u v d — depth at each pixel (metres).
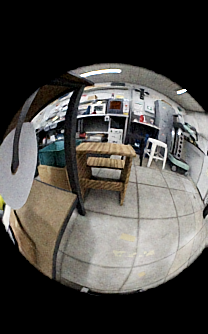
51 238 0.208
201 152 0.648
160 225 0.529
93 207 0.665
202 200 0.644
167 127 1.320
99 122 1.938
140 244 0.416
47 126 1.436
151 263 0.223
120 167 0.754
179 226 0.462
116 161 0.845
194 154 1.030
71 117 0.228
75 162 0.374
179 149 1.090
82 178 0.638
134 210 0.667
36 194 0.386
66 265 0.162
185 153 1.502
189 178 1.256
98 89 1.084
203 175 0.687
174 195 0.820
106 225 0.547
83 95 1.276
